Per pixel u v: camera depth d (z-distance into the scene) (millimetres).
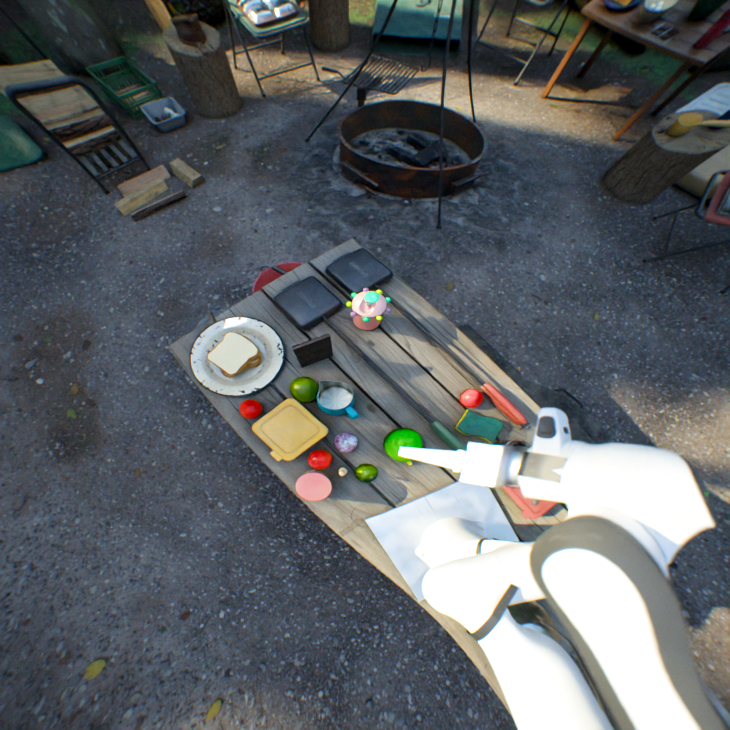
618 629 243
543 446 397
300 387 938
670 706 237
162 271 1953
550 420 407
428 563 837
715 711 231
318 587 1445
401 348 1073
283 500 1588
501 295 1946
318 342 883
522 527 889
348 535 883
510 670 441
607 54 2811
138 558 1453
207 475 1608
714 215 1680
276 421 927
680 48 2068
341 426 980
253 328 1047
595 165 2373
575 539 273
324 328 1067
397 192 2107
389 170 1924
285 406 938
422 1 2790
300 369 1027
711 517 285
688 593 1466
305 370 1026
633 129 2524
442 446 967
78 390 1711
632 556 251
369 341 1057
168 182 2195
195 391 1741
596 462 348
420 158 2096
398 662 1343
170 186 2179
